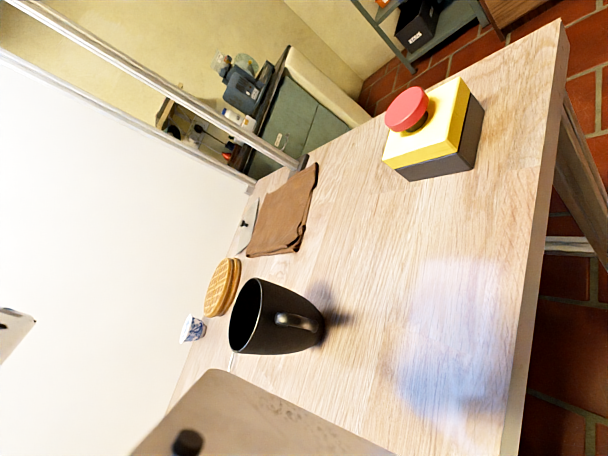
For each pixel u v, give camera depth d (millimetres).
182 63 1335
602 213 370
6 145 580
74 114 644
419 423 183
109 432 684
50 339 621
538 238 179
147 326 731
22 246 594
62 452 633
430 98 227
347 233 339
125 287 702
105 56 389
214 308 608
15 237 588
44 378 615
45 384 616
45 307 616
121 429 698
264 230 593
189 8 1365
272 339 245
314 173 480
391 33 1693
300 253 428
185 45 1347
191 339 694
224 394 56
